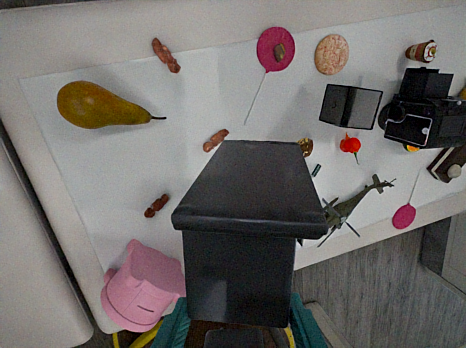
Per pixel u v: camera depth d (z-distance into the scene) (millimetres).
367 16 586
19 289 567
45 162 501
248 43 533
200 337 826
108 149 525
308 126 635
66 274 608
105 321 656
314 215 200
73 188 530
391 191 786
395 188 787
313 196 233
